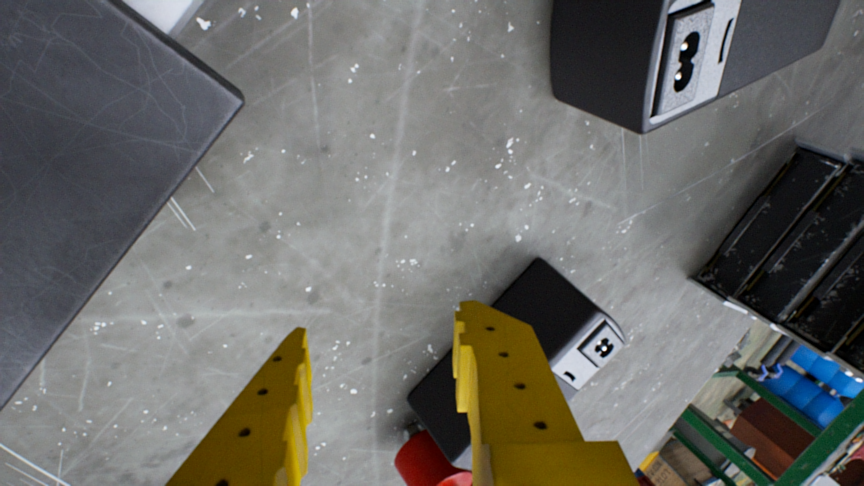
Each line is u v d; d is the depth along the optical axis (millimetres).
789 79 254
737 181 285
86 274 81
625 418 408
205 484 67
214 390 169
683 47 133
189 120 77
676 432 3187
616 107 150
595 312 194
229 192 135
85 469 159
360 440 229
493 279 216
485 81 158
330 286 171
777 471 3905
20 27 61
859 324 267
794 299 281
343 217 158
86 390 144
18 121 66
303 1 119
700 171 257
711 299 364
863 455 2314
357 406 214
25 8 61
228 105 79
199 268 142
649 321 327
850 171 276
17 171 69
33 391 136
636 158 222
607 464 58
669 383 418
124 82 70
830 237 275
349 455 231
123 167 76
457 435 203
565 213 217
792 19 153
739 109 245
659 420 462
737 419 4060
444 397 216
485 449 65
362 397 213
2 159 67
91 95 69
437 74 148
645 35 130
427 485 213
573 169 204
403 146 155
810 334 276
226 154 129
